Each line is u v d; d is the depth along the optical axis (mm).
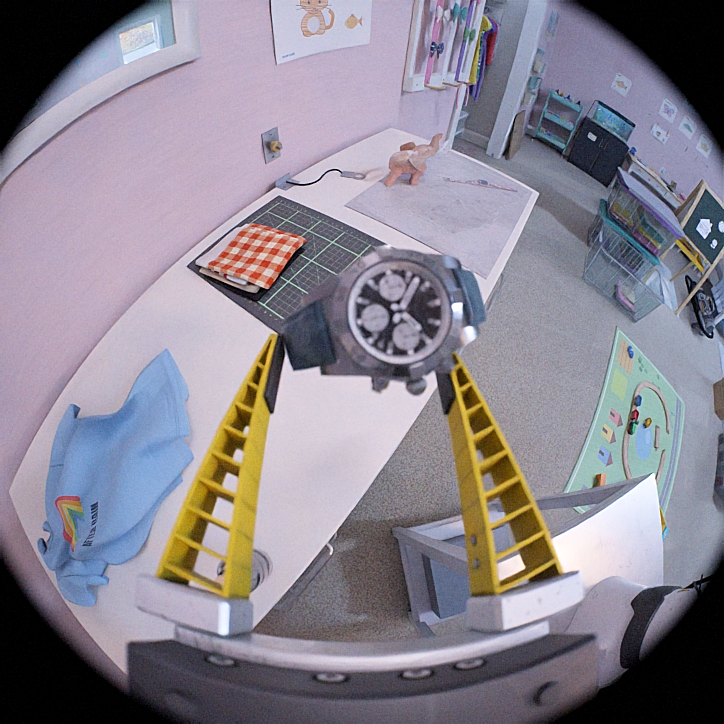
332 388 360
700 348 1536
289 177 548
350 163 591
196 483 78
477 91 1651
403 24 434
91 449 266
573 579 53
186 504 72
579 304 1543
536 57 1404
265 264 412
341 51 406
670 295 1766
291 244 433
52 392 317
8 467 232
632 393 1285
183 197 395
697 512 907
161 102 245
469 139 2429
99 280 335
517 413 1219
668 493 1000
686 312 1714
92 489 246
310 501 301
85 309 332
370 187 544
